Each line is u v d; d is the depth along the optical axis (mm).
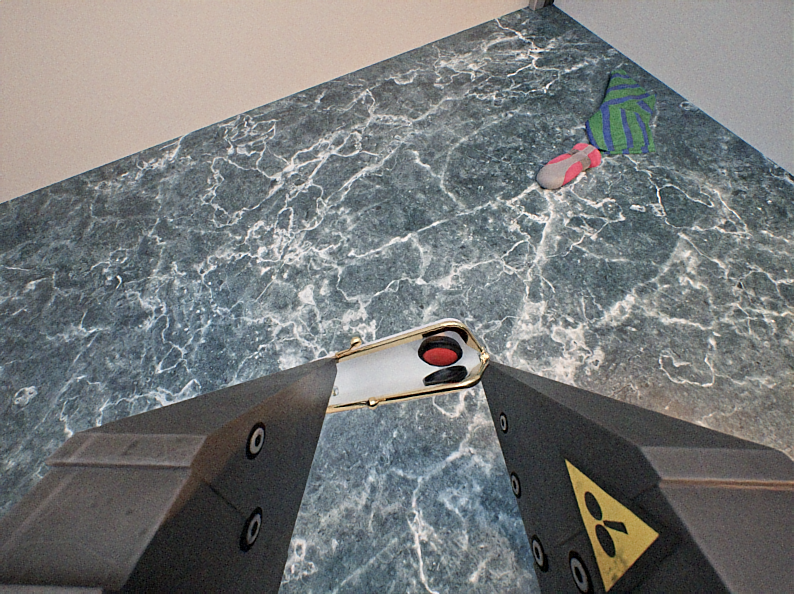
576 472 61
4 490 365
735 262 400
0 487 367
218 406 62
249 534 60
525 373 104
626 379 355
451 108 565
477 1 622
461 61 619
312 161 541
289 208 503
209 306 442
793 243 404
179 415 56
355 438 355
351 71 635
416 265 439
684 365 356
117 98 508
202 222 507
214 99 571
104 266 487
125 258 490
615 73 546
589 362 366
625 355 366
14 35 405
